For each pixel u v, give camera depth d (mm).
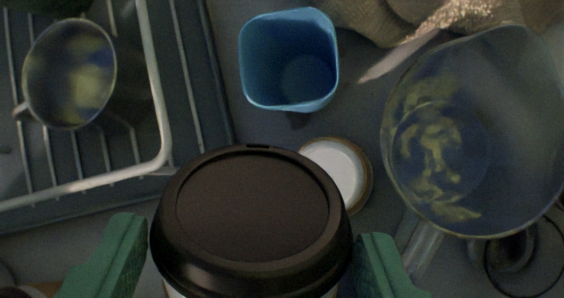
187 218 159
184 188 169
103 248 142
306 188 172
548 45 396
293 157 180
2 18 486
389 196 417
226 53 445
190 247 148
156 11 453
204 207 163
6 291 367
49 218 466
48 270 471
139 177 448
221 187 170
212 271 143
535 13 394
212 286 145
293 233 157
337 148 318
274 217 162
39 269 473
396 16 399
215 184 171
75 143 461
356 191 317
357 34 425
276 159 181
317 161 320
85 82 460
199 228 156
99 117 385
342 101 426
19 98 478
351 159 317
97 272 129
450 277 406
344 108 425
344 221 161
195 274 146
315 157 320
